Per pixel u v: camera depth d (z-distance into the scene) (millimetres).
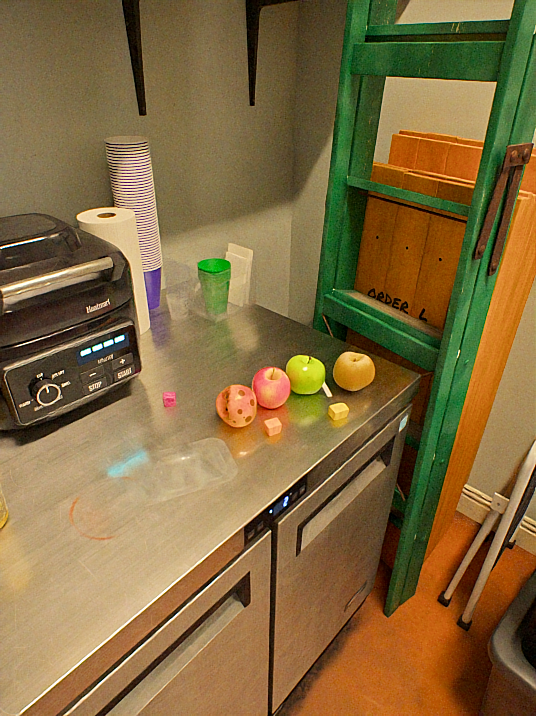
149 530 694
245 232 1684
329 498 916
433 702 1272
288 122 1639
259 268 1809
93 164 1200
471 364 1089
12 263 768
